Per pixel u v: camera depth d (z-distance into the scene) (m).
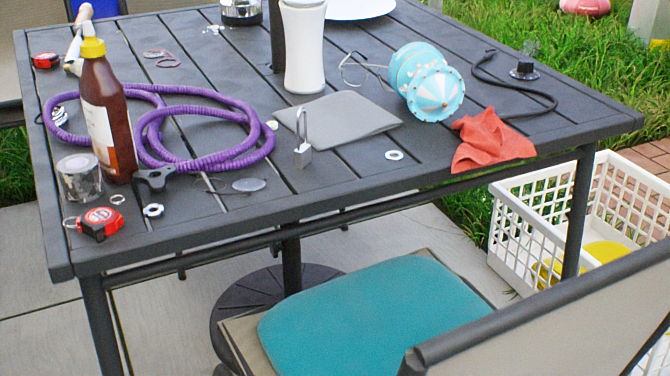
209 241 0.890
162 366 1.628
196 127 1.132
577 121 1.140
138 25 1.597
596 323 0.677
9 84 1.886
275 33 1.307
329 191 0.953
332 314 1.075
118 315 1.785
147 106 1.205
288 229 1.031
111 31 1.561
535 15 3.738
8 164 2.232
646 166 2.436
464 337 0.513
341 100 1.187
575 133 1.101
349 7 1.688
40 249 2.036
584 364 0.761
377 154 1.046
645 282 0.667
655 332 0.833
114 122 0.917
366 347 1.020
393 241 2.057
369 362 0.996
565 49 3.335
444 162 1.021
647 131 2.585
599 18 3.913
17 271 1.946
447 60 1.387
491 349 0.581
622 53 3.123
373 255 1.998
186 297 1.843
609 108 1.183
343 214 1.065
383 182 0.974
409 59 1.151
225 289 1.870
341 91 1.224
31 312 1.800
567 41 3.313
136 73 1.339
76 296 1.850
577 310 0.620
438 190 1.126
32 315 1.786
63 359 1.650
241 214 0.905
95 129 0.930
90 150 1.065
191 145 1.077
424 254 1.284
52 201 0.936
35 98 1.236
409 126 1.129
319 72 1.240
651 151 2.532
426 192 1.119
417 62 1.154
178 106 1.123
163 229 0.876
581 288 0.563
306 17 1.161
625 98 2.617
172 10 1.694
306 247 2.035
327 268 1.892
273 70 1.346
